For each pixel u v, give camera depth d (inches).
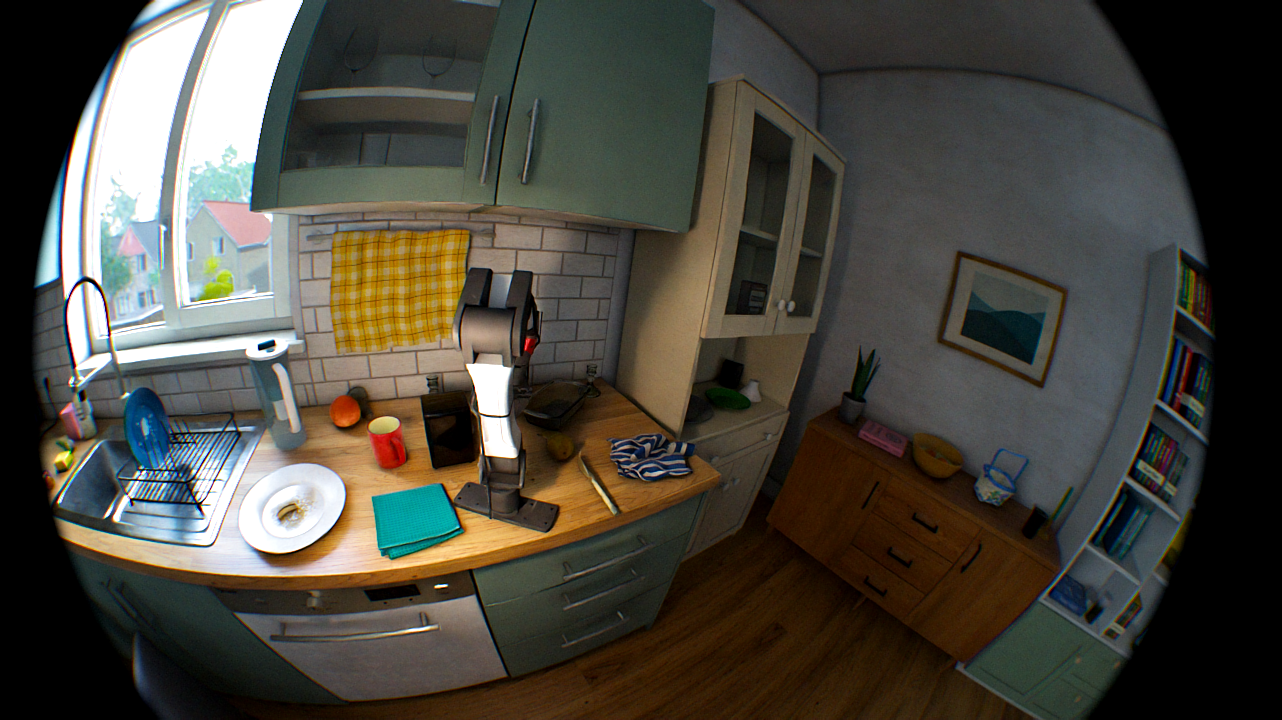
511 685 30.10
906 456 43.05
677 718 27.70
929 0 15.21
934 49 25.06
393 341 30.02
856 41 35.23
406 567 15.79
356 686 16.25
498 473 22.52
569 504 24.76
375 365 31.67
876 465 42.48
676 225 31.12
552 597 25.55
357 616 15.07
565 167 23.59
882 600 37.31
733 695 30.85
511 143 20.73
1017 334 29.90
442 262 30.52
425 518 19.69
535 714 26.46
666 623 44.18
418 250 28.60
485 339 15.63
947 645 23.55
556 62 19.48
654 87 24.31
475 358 16.53
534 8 16.36
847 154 53.45
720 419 47.71
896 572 36.43
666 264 38.86
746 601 48.51
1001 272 31.43
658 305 40.74
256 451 18.73
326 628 13.58
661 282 39.91
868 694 25.30
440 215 30.51
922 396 46.93
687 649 39.36
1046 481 22.75
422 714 21.32
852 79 46.40
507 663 26.86
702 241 33.66
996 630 16.83
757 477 57.50
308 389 27.46
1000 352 33.03
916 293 46.87
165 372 13.69
